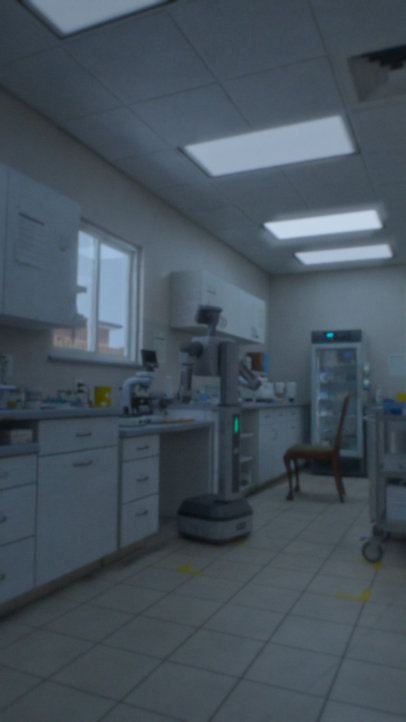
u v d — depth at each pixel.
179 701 1.655
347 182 4.249
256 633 2.147
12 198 2.608
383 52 2.771
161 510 4.230
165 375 4.702
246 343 6.240
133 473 3.068
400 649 2.010
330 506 4.665
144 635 2.117
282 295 7.500
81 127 3.410
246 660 1.923
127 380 3.759
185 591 2.606
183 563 3.043
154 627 2.193
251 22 2.416
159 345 4.608
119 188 4.071
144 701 1.652
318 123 3.350
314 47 2.587
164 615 2.315
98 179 3.820
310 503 4.788
